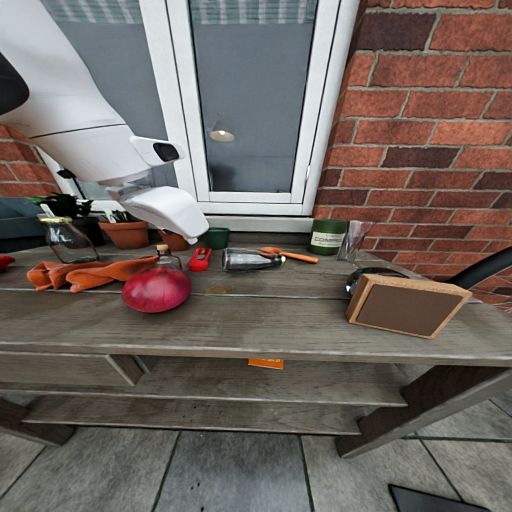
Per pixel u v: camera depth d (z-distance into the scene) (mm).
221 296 248
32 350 162
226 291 256
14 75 94
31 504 421
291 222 532
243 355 157
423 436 564
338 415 449
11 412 408
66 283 265
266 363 365
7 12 88
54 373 188
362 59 366
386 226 579
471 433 572
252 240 592
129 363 194
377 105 407
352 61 373
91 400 472
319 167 524
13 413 411
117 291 250
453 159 465
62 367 179
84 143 133
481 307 228
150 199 171
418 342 165
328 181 504
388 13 331
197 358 377
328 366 364
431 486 460
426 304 153
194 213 193
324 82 430
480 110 407
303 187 561
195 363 365
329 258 435
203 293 249
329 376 342
